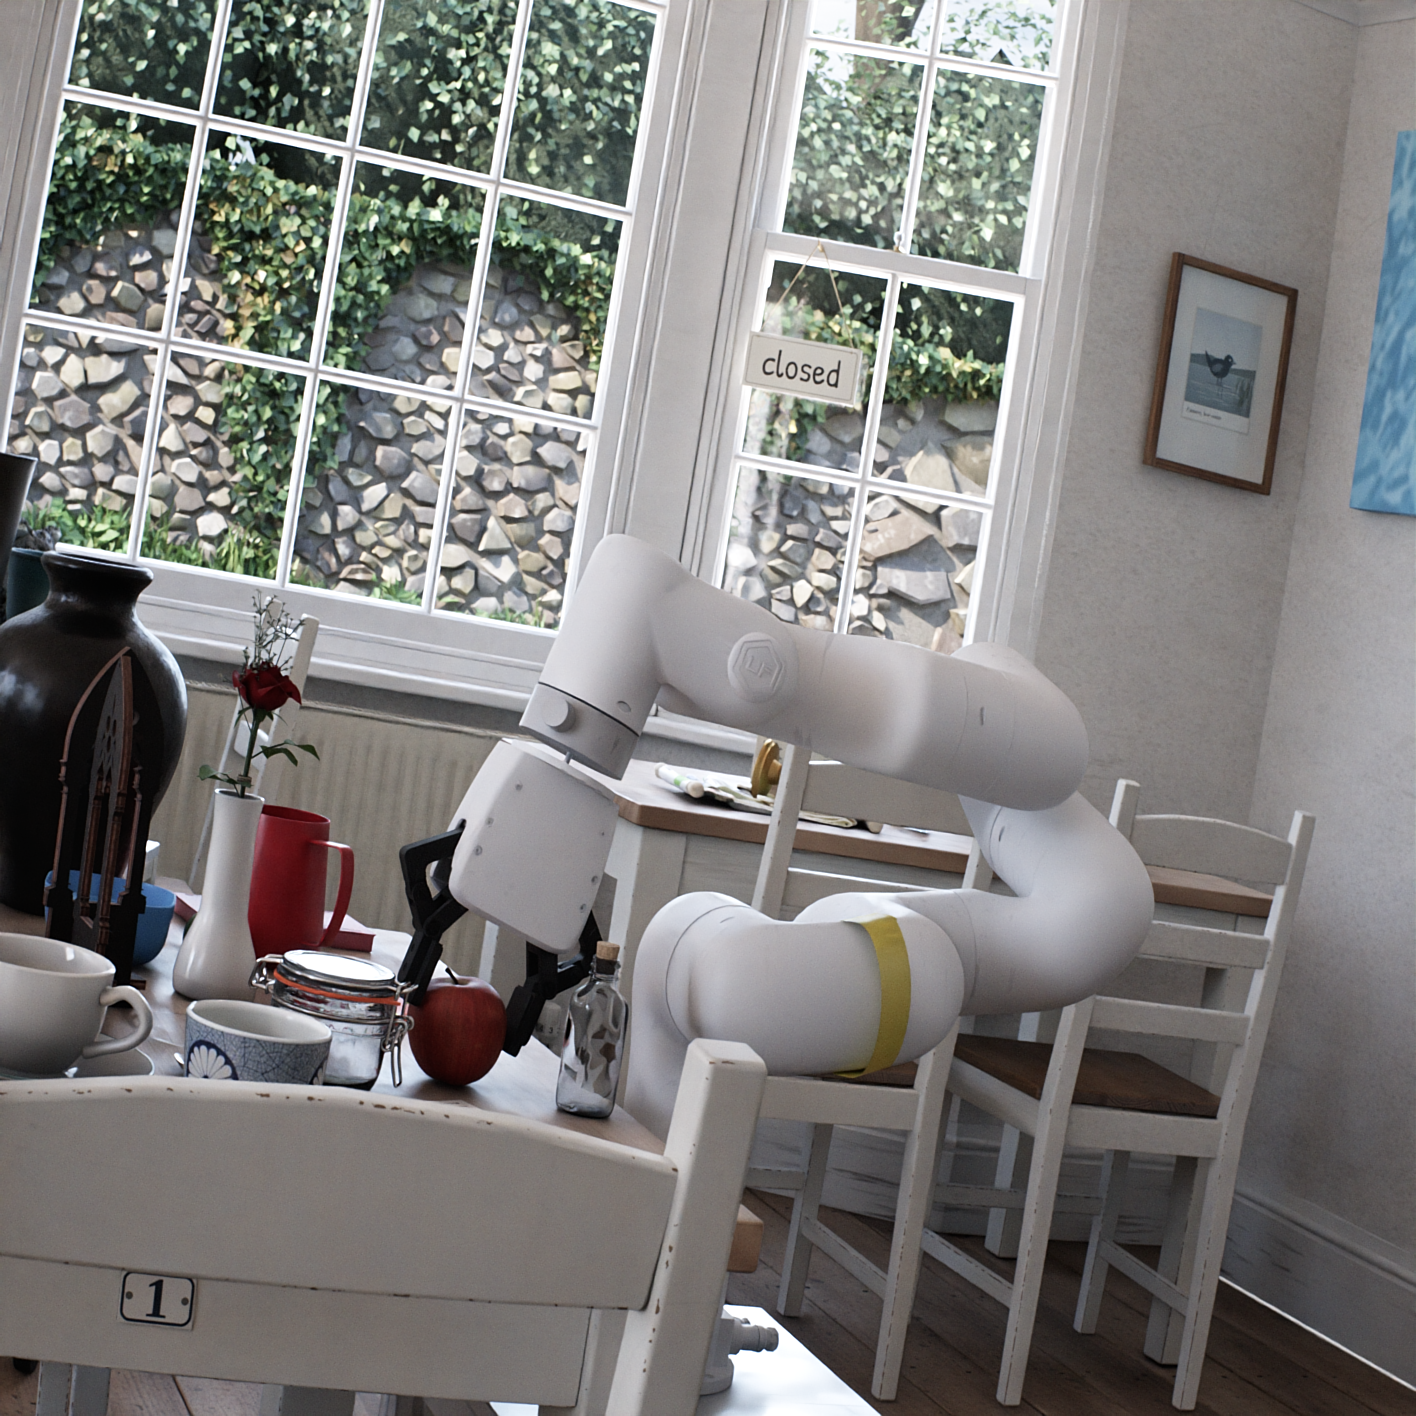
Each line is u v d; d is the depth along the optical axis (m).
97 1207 0.953
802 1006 1.674
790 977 1.671
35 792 1.853
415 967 1.605
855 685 1.757
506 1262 1.028
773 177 4.978
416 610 4.857
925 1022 1.715
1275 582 5.010
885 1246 4.679
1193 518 4.918
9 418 4.521
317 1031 1.389
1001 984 1.820
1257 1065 3.923
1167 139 4.807
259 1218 0.979
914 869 3.885
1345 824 4.736
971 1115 4.872
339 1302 1.369
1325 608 4.882
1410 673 4.601
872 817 3.599
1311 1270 4.603
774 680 1.646
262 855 1.868
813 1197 4.091
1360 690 4.743
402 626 4.841
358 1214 0.996
